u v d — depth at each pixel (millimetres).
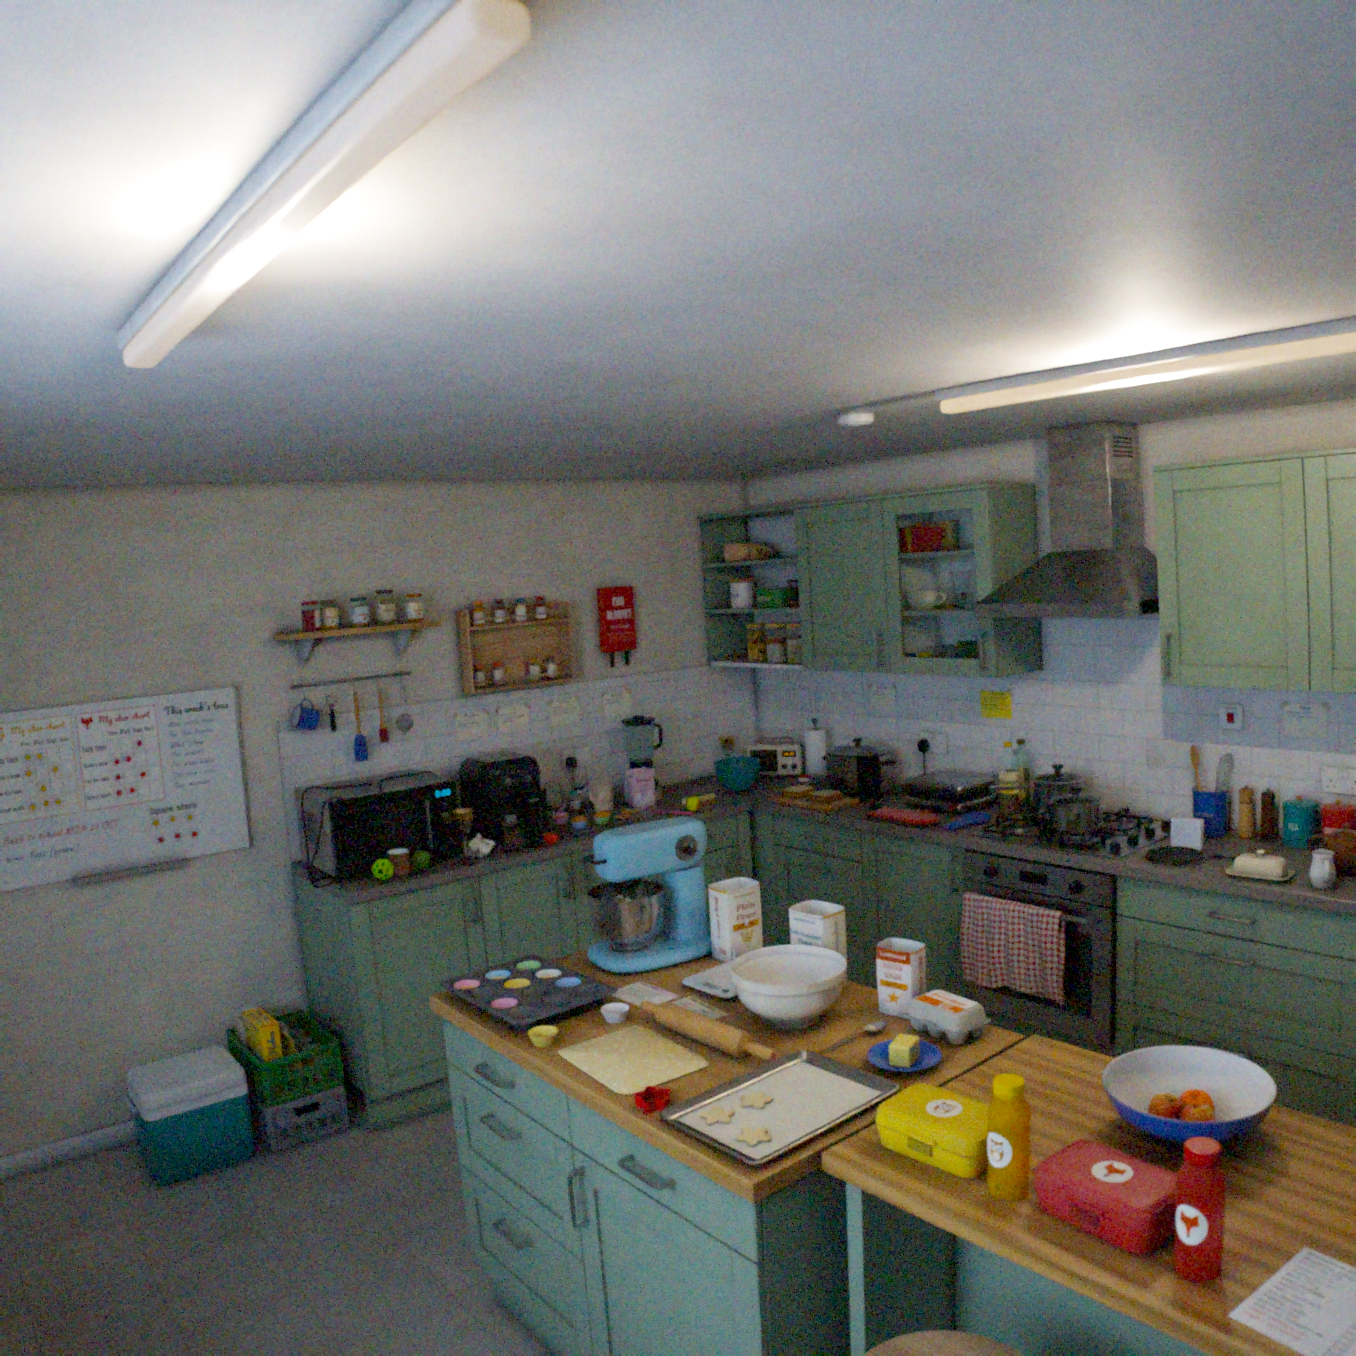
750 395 2800
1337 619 3035
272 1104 3571
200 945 3838
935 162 1171
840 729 5100
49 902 3505
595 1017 2488
